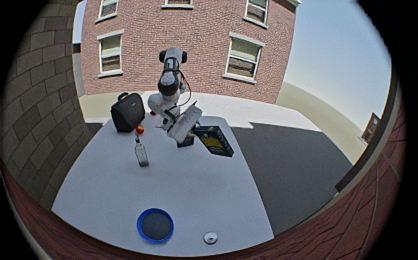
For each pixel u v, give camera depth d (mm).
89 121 2404
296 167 1843
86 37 2168
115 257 226
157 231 414
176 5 2385
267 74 4314
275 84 4606
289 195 1346
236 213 544
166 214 492
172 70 507
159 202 547
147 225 427
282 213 1122
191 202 578
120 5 1842
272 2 2159
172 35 3163
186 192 625
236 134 2500
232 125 2797
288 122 3670
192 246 385
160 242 356
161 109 543
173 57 545
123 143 854
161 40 3218
